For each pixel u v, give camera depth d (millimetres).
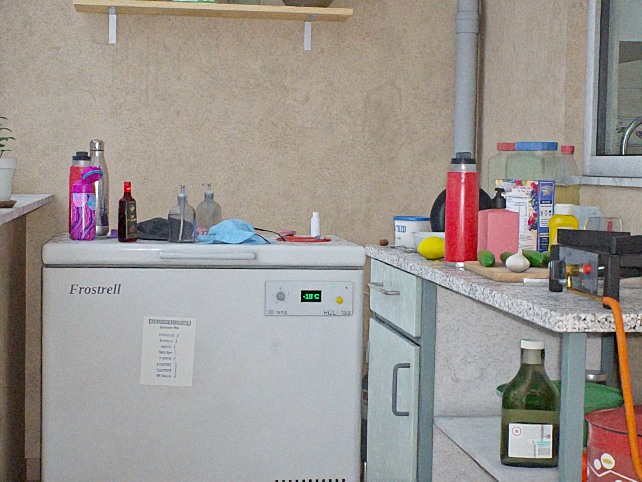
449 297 2983
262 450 3657
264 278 3625
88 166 3760
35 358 4189
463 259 2833
